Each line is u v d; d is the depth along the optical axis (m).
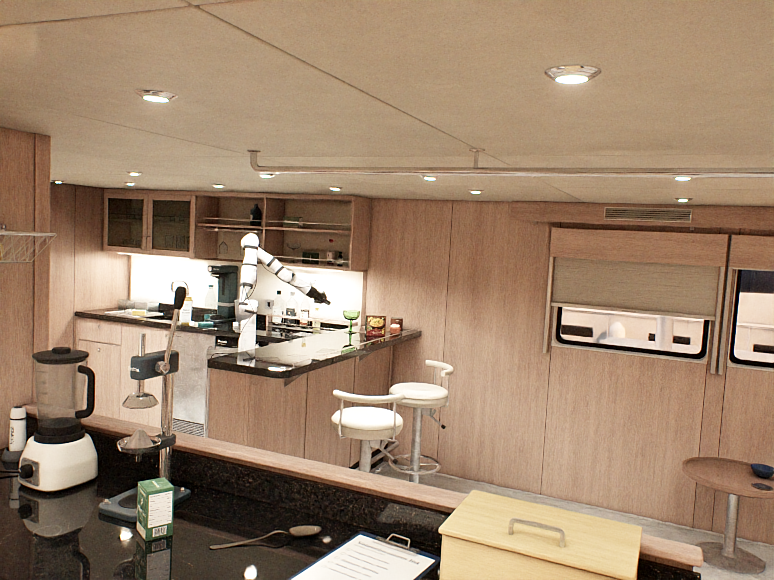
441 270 4.556
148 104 1.518
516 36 0.873
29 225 2.170
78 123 1.885
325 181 3.466
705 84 1.077
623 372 4.097
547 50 0.929
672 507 4.025
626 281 4.044
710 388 3.902
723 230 3.830
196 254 5.106
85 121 1.839
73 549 1.514
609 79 1.072
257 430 3.264
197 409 4.826
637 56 0.938
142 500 1.585
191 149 2.357
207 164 2.888
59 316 5.149
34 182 2.174
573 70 1.002
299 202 4.985
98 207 5.398
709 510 3.942
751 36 0.834
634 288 4.025
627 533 1.348
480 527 1.334
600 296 4.109
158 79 1.251
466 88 1.183
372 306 4.792
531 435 4.357
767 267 3.694
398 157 2.253
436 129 1.647
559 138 1.681
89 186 5.302
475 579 1.302
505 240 4.359
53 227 5.036
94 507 1.738
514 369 4.380
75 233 5.218
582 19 0.797
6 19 0.932
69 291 5.212
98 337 5.201
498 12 0.787
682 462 3.987
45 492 1.819
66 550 1.509
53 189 5.010
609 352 4.121
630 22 0.800
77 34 0.983
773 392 3.772
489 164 2.318
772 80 1.036
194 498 1.823
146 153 2.580
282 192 4.668
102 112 1.669
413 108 1.389
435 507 1.629
